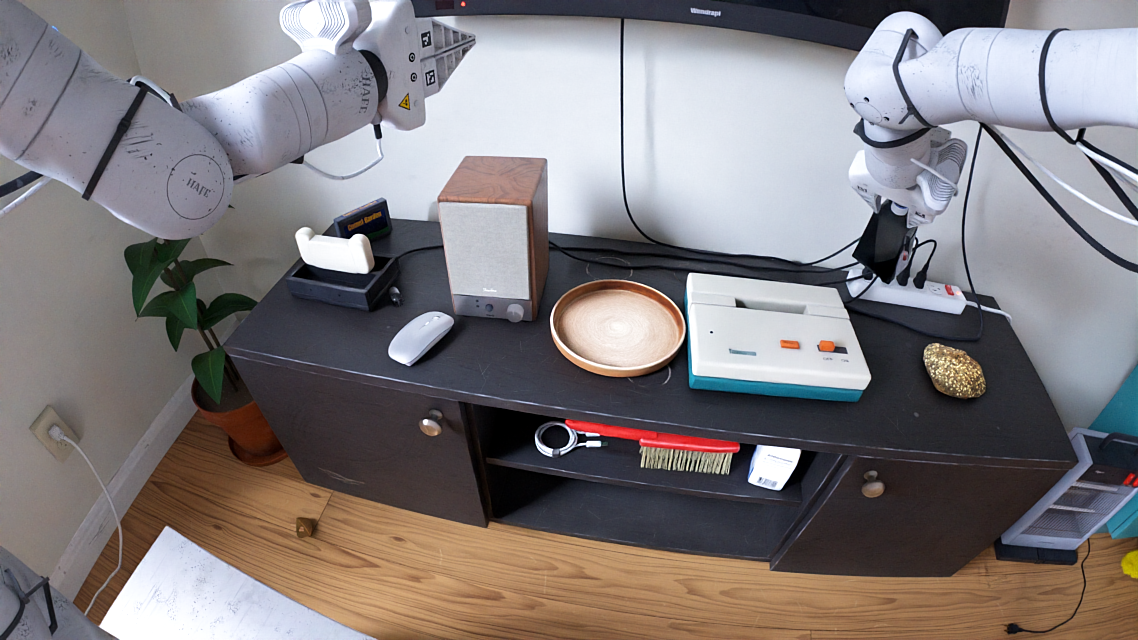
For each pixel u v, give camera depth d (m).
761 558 0.889
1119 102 0.149
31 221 0.733
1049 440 0.576
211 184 0.254
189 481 1.121
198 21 0.839
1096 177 0.647
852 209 0.856
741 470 0.817
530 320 0.779
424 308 0.821
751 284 0.770
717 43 0.731
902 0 0.536
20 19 0.135
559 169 0.940
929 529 0.710
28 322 0.755
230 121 0.293
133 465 1.064
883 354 0.731
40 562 0.752
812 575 0.959
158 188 0.228
